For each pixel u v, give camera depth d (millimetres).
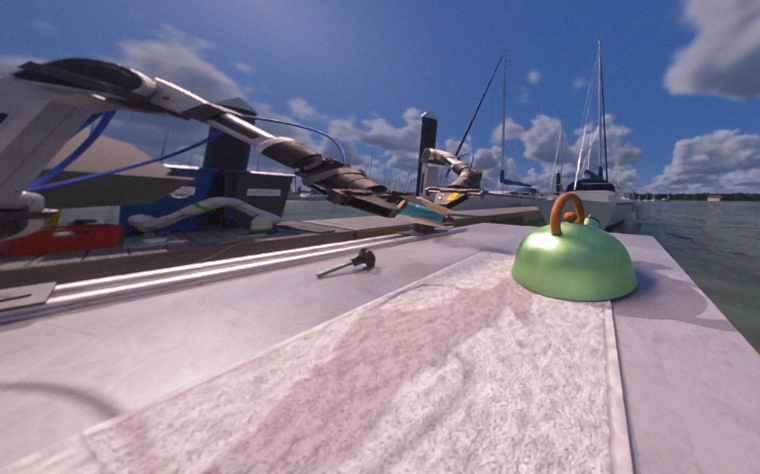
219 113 313
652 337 213
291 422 126
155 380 156
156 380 156
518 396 144
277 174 2628
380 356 179
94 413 132
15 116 231
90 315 239
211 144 2607
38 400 140
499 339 203
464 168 624
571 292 285
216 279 340
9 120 229
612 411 135
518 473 104
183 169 2073
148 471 103
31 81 229
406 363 172
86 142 315
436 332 212
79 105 264
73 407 136
